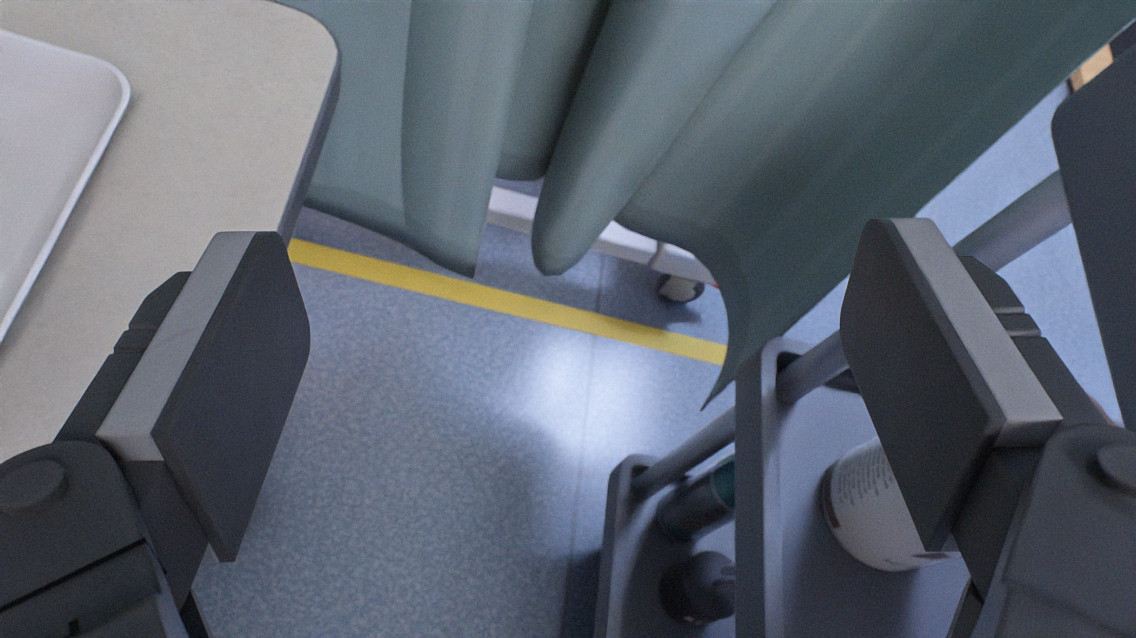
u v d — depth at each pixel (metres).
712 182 0.885
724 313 1.384
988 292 0.096
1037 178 1.800
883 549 0.596
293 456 1.068
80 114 0.383
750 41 0.700
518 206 1.183
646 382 1.275
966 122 0.627
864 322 0.106
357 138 0.763
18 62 0.372
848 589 0.618
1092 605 0.060
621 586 0.896
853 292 0.110
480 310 1.248
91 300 0.351
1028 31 0.596
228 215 0.388
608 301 1.326
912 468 0.092
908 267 0.093
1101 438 0.072
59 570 0.064
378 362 1.161
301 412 1.097
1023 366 0.080
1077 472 0.069
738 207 0.911
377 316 1.194
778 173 0.857
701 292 1.322
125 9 0.424
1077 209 0.386
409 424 1.132
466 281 1.264
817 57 0.735
